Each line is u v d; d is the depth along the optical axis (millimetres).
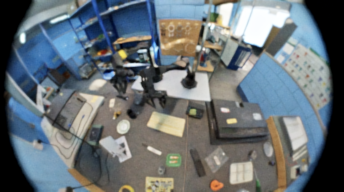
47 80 1564
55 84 2012
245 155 326
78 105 528
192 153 369
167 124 492
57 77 2056
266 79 881
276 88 689
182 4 801
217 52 2944
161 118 517
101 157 354
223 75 2064
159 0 781
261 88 993
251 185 200
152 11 922
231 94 1612
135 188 269
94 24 1002
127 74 361
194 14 892
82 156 333
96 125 455
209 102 566
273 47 711
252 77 1213
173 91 795
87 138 418
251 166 263
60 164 211
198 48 2337
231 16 2980
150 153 391
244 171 262
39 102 78
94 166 311
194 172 320
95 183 243
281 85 600
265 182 172
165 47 1413
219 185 256
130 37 1304
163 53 1524
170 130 464
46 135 326
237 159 324
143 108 579
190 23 1005
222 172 297
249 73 1293
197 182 285
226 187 240
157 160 368
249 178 229
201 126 478
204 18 1077
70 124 437
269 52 825
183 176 312
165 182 289
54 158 208
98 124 494
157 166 348
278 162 211
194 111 499
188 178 303
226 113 454
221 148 381
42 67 1330
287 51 816
